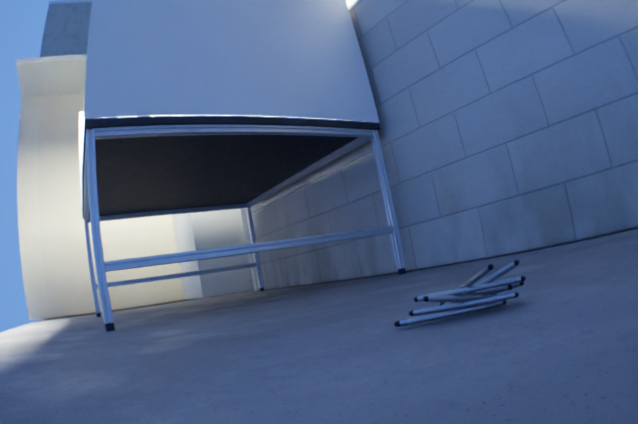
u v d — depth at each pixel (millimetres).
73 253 3688
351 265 2262
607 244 802
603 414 128
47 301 3445
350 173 2197
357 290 1333
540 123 1241
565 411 148
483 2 1339
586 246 914
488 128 1442
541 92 1214
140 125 1320
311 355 438
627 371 156
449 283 919
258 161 2076
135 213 2692
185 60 1434
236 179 2356
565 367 203
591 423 126
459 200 1607
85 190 1803
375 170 2028
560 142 1182
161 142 1529
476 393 214
